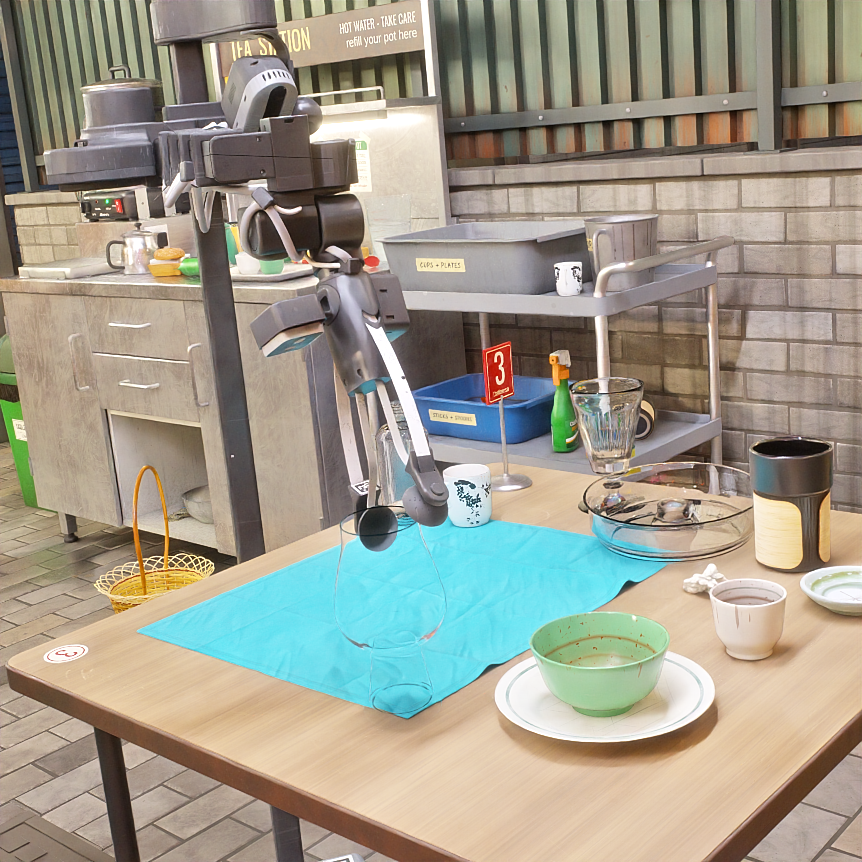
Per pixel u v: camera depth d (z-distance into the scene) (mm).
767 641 1093
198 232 1613
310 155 1023
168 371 3412
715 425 2845
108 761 1282
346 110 3242
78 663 1228
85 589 3654
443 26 3481
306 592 1360
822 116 2807
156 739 1077
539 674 1082
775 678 1067
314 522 3151
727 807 880
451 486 1515
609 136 3210
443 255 2794
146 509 3831
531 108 3325
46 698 1195
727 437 3040
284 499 3209
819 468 1260
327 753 1007
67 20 4593
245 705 1105
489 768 961
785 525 1277
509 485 1665
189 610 1338
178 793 2465
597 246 2599
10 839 2346
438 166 3335
